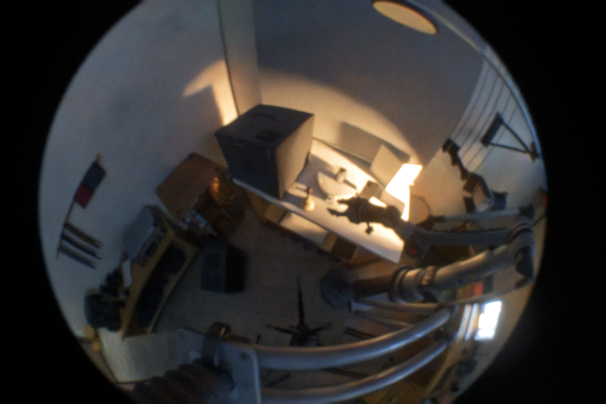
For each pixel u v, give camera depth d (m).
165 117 0.710
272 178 0.663
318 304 1.094
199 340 0.050
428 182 0.839
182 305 1.003
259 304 1.094
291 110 0.674
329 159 0.982
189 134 1.005
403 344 0.058
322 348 0.065
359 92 0.595
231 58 0.788
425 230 0.255
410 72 0.337
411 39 0.182
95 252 0.361
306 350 0.063
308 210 0.773
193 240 1.323
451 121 0.360
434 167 0.721
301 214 0.769
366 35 0.295
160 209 1.030
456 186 0.657
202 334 0.055
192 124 0.976
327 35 0.380
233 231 1.450
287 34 0.438
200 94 0.861
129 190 0.663
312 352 0.061
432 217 0.243
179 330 0.051
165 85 0.540
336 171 0.870
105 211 0.468
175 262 0.989
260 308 1.075
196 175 0.892
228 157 0.716
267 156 0.531
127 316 0.410
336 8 0.208
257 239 1.411
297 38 0.449
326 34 0.376
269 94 0.883
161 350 0.611
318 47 0.465
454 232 0.182
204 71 0.733
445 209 0.857
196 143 1.124
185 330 0.052
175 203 0.776
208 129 1.163
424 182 0.867
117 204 0.576
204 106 0.974
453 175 0.631
